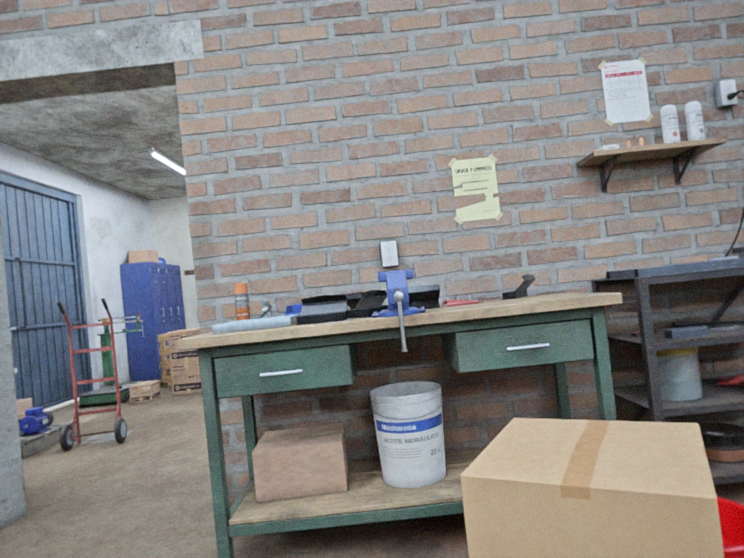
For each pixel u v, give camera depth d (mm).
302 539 2048
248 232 2432
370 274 2425
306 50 2453
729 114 2441
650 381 1955
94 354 6716
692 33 2448
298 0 2460
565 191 2432
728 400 1984
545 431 1456
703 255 2421
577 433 1407
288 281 2426
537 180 2433
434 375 2412
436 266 2425
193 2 2461
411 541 1939
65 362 6263
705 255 2421
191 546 2088
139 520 2412
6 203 5550
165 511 2489
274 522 1826
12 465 2587
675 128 2314
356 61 2455
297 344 1841
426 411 1964
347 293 2424
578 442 1330
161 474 3076
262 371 1837
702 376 2410
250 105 2449
